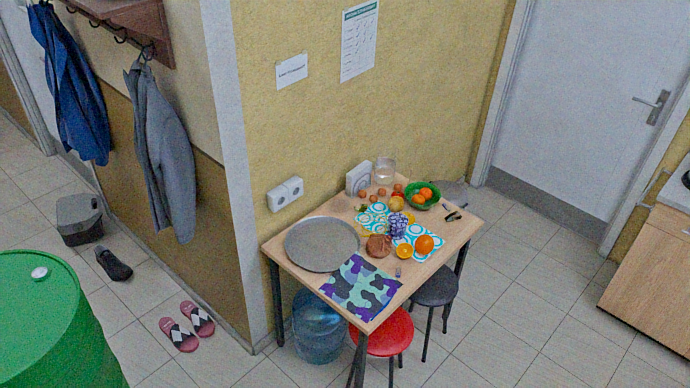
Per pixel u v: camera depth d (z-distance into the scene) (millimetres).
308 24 1767
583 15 2661
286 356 2596
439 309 2847
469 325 2775
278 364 2562
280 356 2595
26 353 1598
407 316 2260
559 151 3128
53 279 1818
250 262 2185
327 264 2082
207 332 2655
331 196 2424
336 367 2560
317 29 1812
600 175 3017
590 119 2899
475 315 2825
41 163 3688
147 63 1829
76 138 2354
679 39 2417
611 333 2768
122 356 2565
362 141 2397
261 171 1953
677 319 2511
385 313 1914
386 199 2397
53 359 1638
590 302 2920
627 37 2567
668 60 2490
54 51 2138
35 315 1703
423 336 2713
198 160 1923
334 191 2423
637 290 2588
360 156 2448
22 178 3558
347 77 2073
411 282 2029
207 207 2083
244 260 2145
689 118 2492
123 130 2345
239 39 1575
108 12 1440
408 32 2251
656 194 2780
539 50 2913
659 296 2519
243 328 2506
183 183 1979
